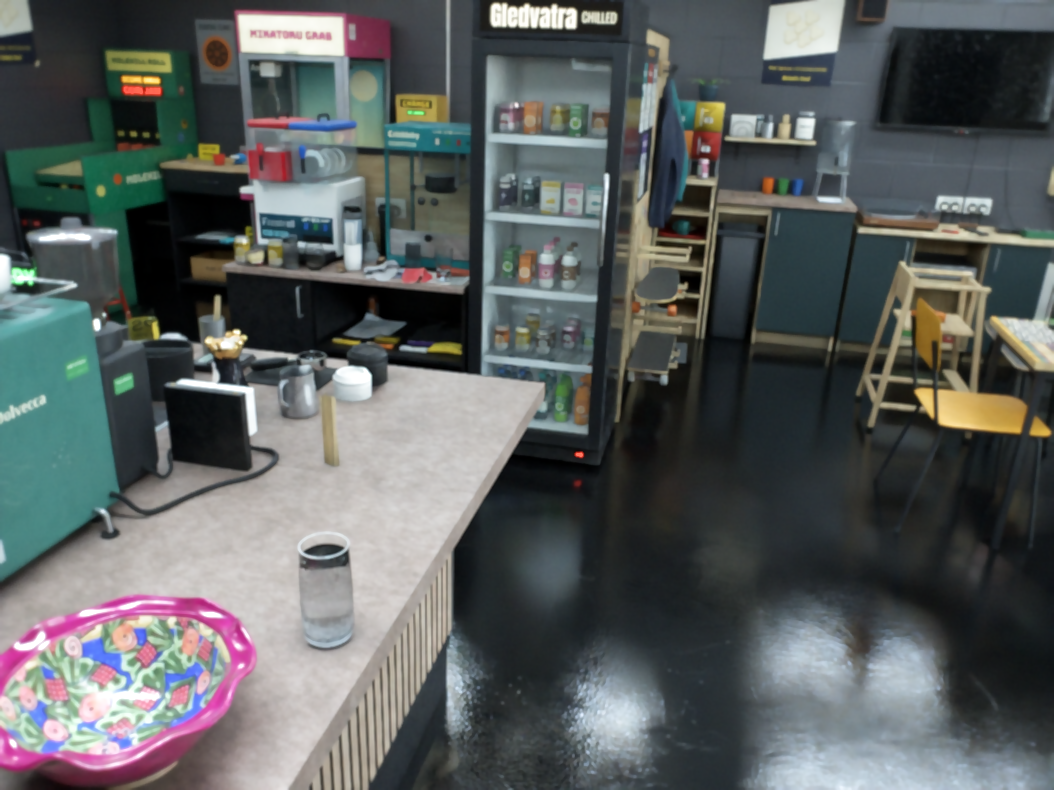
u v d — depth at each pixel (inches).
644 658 98.98
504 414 73.21
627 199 138.83
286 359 79.30
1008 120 197.73
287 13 201.03
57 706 36.67
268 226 151.62
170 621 39.34
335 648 43.39
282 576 49.23
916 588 114.60
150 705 38.22
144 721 37.38
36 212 212.21
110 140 242.57
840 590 113.51
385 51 222.51
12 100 210.50
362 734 67.70
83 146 232.75
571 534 124.66
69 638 37.71
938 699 94.18
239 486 59.31
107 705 37.92
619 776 82.34
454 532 55.44
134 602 39.50
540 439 143.25
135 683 38.82
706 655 99.88
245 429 60.41
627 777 82.25
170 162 232.82
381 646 44.14
